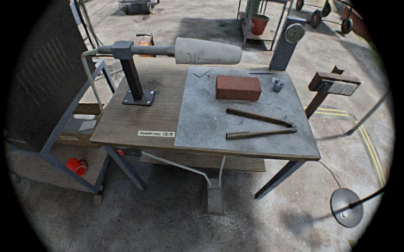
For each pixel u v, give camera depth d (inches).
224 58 22.83
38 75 23.64
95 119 52.51
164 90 33.52
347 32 120.55
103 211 45.16
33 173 42.43
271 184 38.13
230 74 37.01
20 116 21.04
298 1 147.35
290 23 29.95
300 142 26.77
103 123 28.30
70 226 41.96
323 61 95.66
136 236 41.87
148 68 37.86
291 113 30.53
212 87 34.28
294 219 44.87
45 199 45.66
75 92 32.96
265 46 102.31
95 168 44.57
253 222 44.61
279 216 45.47
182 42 22.53
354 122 66.77
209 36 107.74
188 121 28.87
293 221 44.56
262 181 51.67
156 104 31.19
